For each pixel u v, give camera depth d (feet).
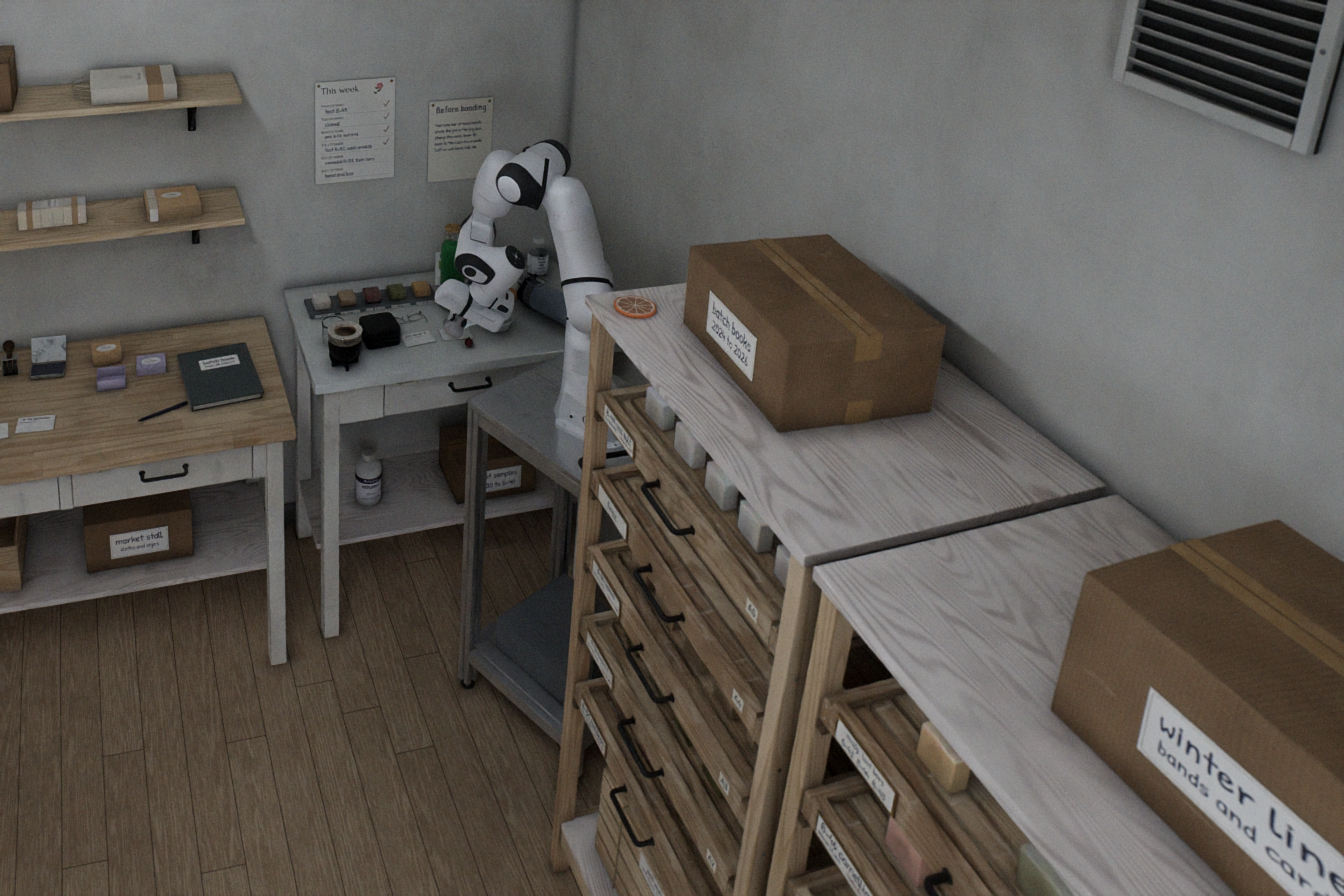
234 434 9.621
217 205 10.553
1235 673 3.631
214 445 9.526
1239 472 4.856
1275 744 3.476
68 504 9.452
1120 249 5.427
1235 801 3.611
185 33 10.444
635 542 6.883
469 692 10.208
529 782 9.322
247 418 9.832
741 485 5.552
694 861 6.712
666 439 6.905
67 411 9.910
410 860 8.641
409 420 12.326
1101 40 5.474
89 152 10.531
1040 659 4.467
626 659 7.500
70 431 9.643
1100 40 5.479
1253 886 3.634
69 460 9.280
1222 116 4.785
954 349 6.589
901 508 5.362
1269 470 4.728
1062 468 5.633
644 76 10.102
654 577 6.660
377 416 10.247
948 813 4.521
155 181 10.781
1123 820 3.841
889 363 5.930
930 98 6.660
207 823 8.914
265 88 10.803
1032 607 4.737
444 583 11.479
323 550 10.500
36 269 10.722
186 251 11.072
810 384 5.860
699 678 6.633
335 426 10.139
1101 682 4.004
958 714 4.220
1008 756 4.043
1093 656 4.029
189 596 11.265
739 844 6.816
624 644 7.634
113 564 10.518
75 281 10.859
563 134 11.819
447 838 8.826
